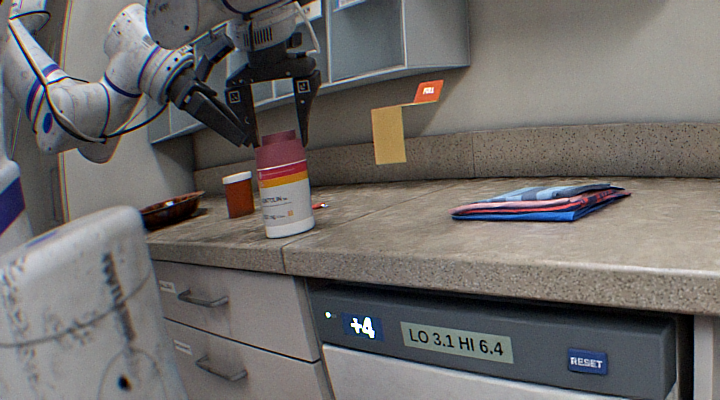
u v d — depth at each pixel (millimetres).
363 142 1225
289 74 668
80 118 501
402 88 1140
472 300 652
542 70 1015
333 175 1266
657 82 946
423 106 1134
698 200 777
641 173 988
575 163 1028
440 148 1126
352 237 709
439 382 665
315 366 776
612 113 993
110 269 193
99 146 617
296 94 696
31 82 414
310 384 790
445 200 906
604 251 566
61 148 481
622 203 782
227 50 686
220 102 726
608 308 606
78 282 170
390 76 1031
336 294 702
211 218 1050
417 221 767
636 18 921
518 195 792
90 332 177
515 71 1035
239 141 703
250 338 830
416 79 1121
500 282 572
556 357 588
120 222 205
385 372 699
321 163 1271
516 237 640
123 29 557
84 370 172
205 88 681
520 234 652
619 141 984
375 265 633
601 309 606
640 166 985
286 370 808
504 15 1005
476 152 1097
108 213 216
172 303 947
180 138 1472
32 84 416
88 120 526
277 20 603
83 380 171
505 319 598
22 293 137
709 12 873
